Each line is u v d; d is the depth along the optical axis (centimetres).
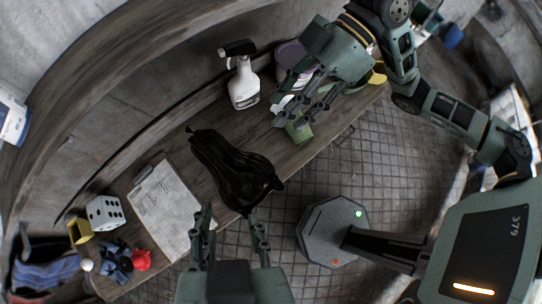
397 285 109.4
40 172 11.3
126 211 50.5
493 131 16.6
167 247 47.4
